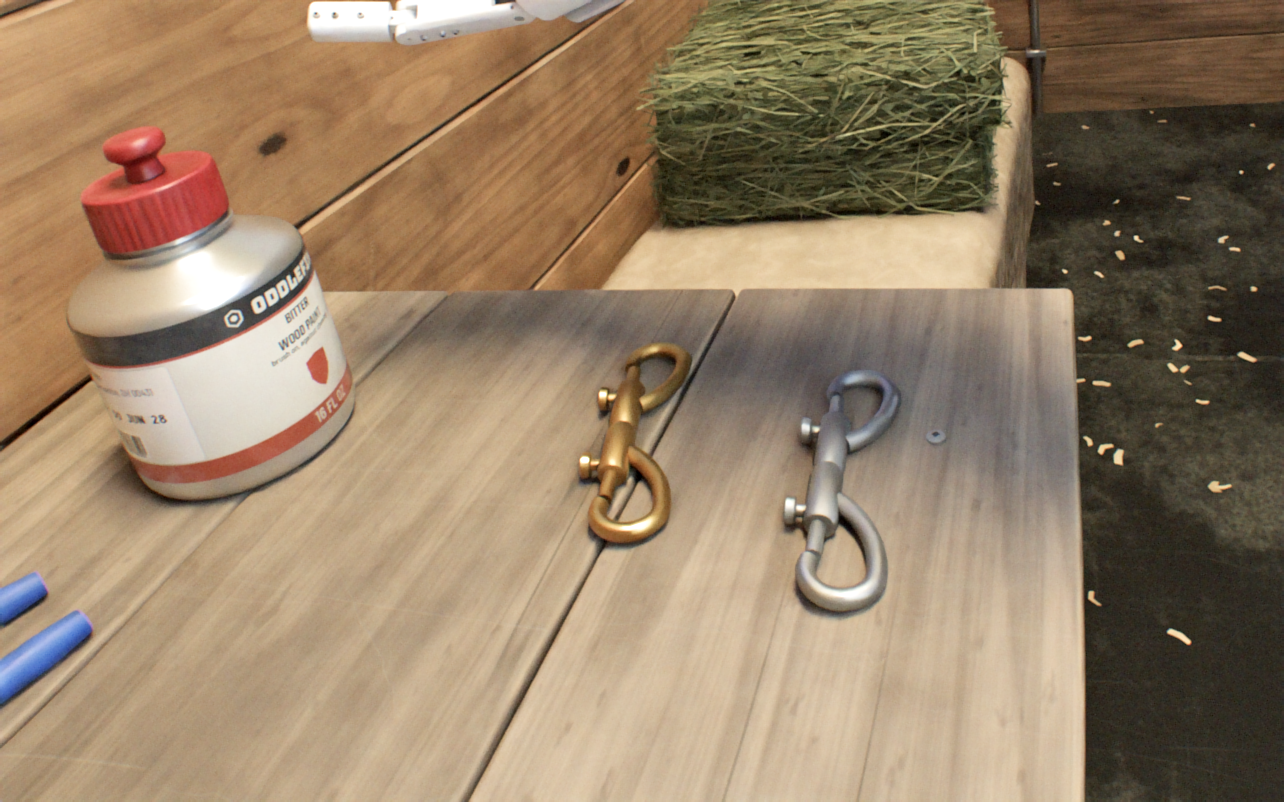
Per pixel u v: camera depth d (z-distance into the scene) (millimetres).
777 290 472
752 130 1037
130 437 374
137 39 569
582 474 360
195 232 375
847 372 390
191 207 370
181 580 344
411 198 805
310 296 401
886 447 359
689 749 261
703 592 310
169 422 366
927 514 327
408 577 334
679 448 375
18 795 271
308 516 370
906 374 397
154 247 366
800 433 360
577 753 264
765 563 318
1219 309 1783
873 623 291
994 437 357
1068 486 330
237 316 368
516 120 959
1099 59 2664
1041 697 261
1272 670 1116
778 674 279
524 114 973
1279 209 2079
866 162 1053
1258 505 1352
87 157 535
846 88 1010
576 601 315
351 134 742
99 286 367
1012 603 290
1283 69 2568
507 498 364
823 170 1066
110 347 355
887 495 337
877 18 1158
